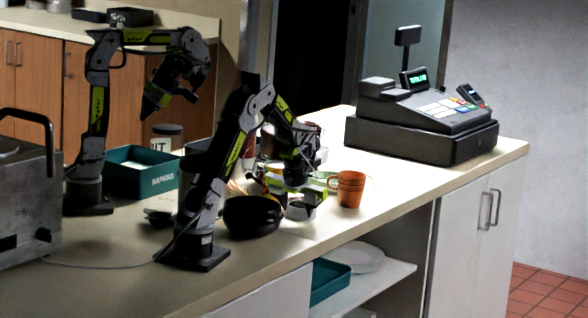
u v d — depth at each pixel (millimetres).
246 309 2489
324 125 4053
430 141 3596
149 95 2828
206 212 2508
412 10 7971
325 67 8851
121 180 2975
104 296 2288
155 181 2999
